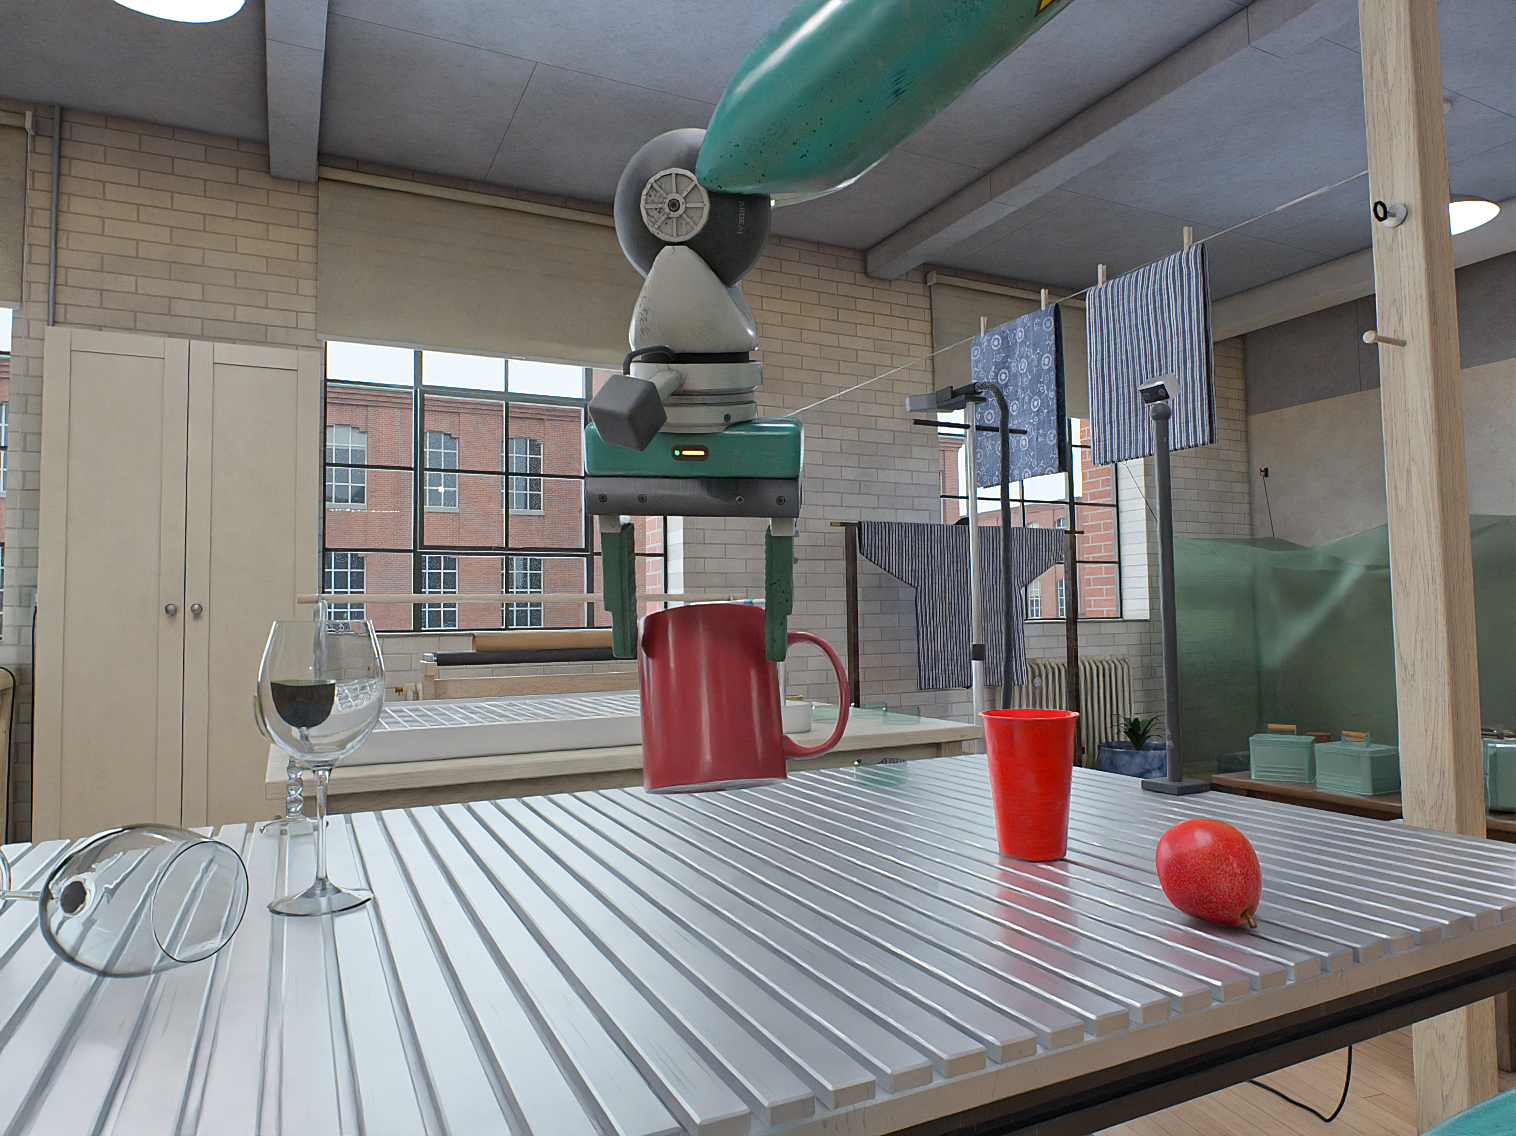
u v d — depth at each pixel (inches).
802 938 27.26
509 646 138.69
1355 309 217.92
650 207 17.55
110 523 120.80
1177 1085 23.02
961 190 166.09
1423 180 65.21
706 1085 18.68
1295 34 113.87
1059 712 37.61
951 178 161.83
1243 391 242.78
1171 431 85.15
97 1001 23.37
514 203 160.33
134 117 137.58
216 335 141.63
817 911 30.19
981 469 108.53
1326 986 25.01
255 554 127.88
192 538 124.45
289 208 146.98
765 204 18.38
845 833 40.54
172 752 122.12
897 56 16.38
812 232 183.65
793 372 184.86
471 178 158.88
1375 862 34.24
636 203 17.74
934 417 199.17
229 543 126.59
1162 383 49.28
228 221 143.15
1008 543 85.13
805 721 68.17
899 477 194.42
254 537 127.94
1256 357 240.41
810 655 183.01
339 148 147.96
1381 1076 79.11
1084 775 54.12
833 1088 18.55
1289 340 232.43
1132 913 29.32
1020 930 27.80
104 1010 22.71
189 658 123.54
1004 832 35.87
